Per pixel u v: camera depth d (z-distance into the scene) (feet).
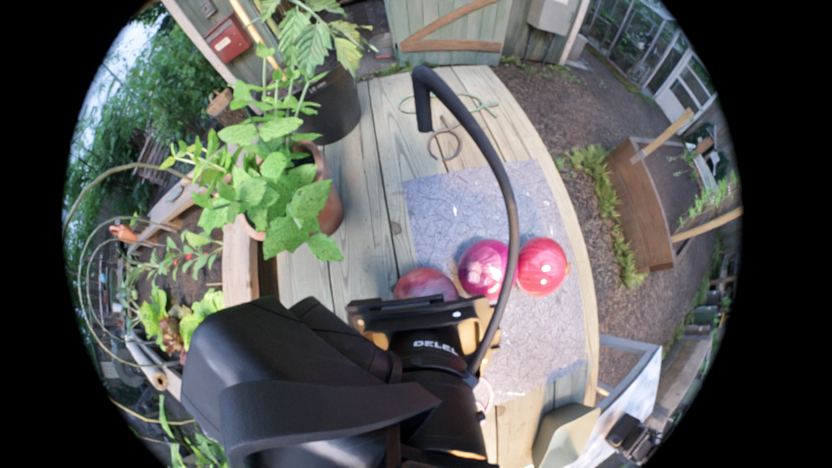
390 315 0.446
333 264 0.901
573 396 0.523
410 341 0.346
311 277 0.895
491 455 0.490
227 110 4.176
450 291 0.602
